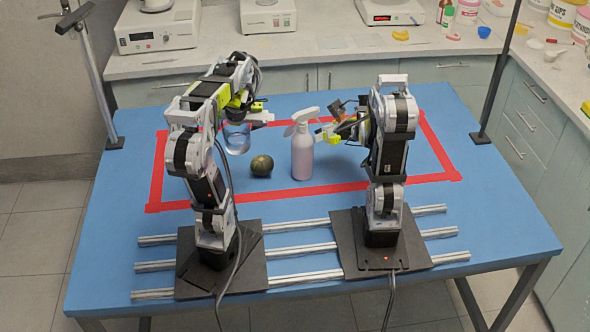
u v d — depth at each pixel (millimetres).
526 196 1303
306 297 1129
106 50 2277
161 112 1652
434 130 1551
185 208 1285
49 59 2031
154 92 1812
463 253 1127
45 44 1977
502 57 1295
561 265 1650
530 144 1814
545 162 1718
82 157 2443
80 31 1220
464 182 1353
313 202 1299
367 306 1934
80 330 1833
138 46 1770
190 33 1771
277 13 1856
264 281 1068
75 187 2513
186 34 1771
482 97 2039
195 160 809
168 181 1371
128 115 1643
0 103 2154
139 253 1163
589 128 1405
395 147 976
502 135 2035
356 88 1759
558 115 1605
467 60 1895
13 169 2449
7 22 1877
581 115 1462
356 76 1887
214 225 996
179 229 1191
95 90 1353
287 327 1863
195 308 1097
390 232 1085
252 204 1296
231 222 1056
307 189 1339
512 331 1812
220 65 986
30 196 2457
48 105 2198
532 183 1821
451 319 1872
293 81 1866
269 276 1110
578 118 1452
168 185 1358
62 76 2100
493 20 2054
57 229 2270
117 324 1863
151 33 1746
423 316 1888
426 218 1246
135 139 1532
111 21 2177
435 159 1435
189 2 1891
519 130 1888
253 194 1326
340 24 1993
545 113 1687
